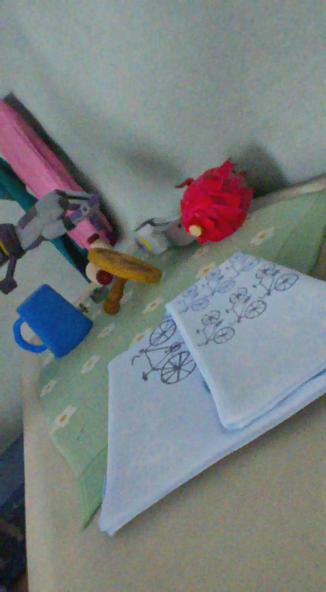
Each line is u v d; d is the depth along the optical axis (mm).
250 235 365
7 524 1170
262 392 148
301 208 328
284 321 181
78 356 435
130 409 223
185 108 471
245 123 416
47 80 692
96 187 942
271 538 115
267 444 147
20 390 1725
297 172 414
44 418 348
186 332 248
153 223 554
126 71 501
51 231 471
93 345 430
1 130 994
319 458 126
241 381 166
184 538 137
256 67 351
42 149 883
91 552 163
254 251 322
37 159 940
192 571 124
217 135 465
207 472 156
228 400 159
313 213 299
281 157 414
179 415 186
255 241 341
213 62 384
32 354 659
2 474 1362
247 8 312
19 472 1274
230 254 360
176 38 395
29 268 1701
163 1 370
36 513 224
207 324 241
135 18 415
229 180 374
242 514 129
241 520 127
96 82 576
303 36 296
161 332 297
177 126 511
